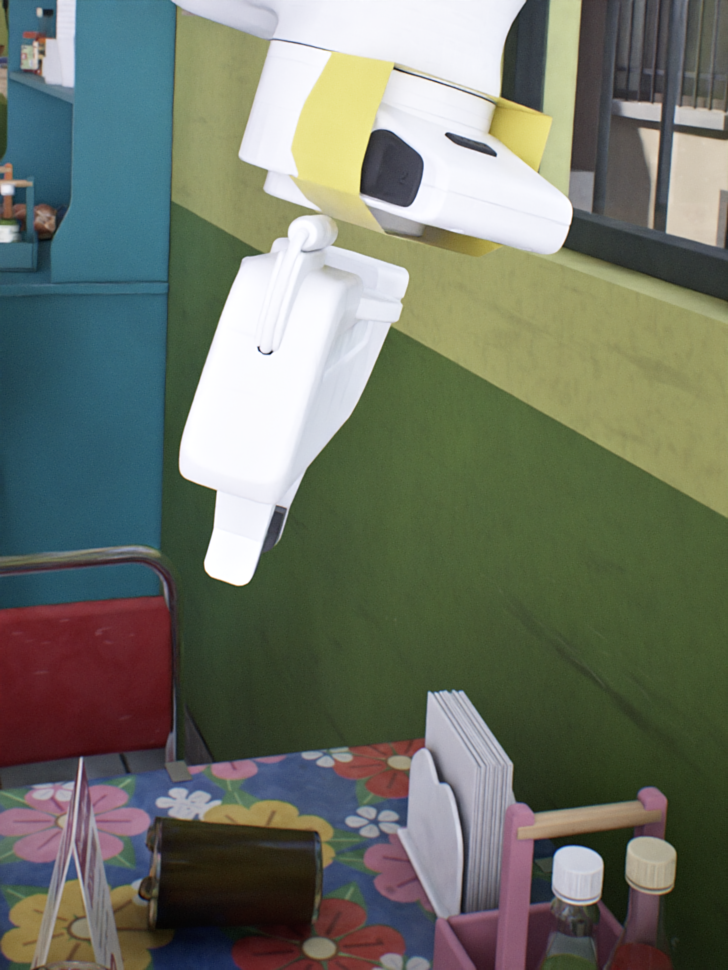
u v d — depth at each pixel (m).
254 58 2.413
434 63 0.511
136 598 1.608
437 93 0.513
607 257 1.428
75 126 2.916
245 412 0.459
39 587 3.028
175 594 1.638
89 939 1.066
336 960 1.055
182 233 2.905
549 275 1.425
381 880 1.157
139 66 2.940
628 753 1.284
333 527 2.037
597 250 1.447
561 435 1.400
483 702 1.569
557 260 1.426
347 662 1.983
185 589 2.889
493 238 0.487
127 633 1.596
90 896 0.930
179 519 2.937
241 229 2.492
